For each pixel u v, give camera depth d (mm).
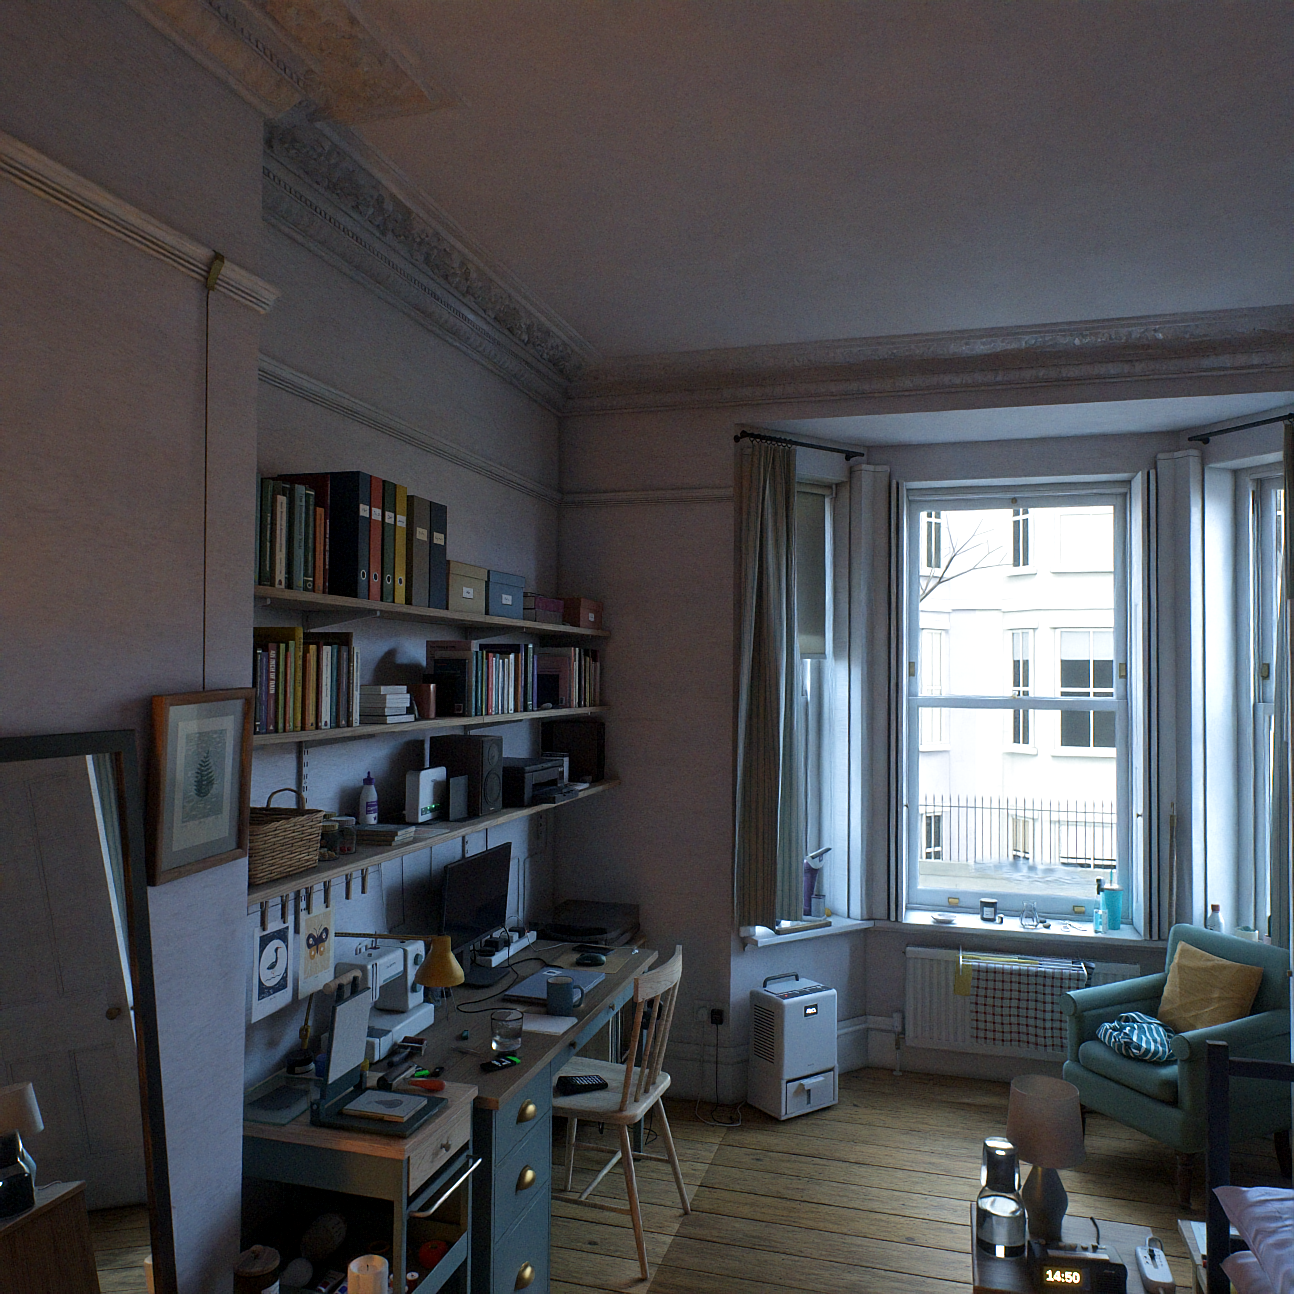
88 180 1668
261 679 2255
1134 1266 2103
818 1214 3429
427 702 3057
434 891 3499
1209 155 2556
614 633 4524
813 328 3862
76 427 1681
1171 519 4408
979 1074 4596
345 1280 2333
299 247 2779
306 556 2408
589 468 4580
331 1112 2296
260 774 2623
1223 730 4369
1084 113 2371
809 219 2938
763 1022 4213
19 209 1578
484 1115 2533
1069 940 4449
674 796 4427
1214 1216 2039
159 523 1857
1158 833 4398
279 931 2234
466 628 3730
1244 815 4364
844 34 2088
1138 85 2257
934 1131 4062
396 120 2431
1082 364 3983
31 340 1598
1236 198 2784
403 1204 2172
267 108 2124
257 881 2195
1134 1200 3542
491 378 3941
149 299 1834
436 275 3345
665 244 3119
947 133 2465
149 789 1815
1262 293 3467
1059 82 2249
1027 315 3701
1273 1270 1731
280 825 2249
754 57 2169
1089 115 2380
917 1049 4672
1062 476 4612
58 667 1647
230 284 2023
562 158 2603
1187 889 4311
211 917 1989
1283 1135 3687
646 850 4453
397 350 3271
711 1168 3741
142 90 1817
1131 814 4644
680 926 4402
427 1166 2263
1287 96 2294
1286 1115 3624
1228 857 4363
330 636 2591
